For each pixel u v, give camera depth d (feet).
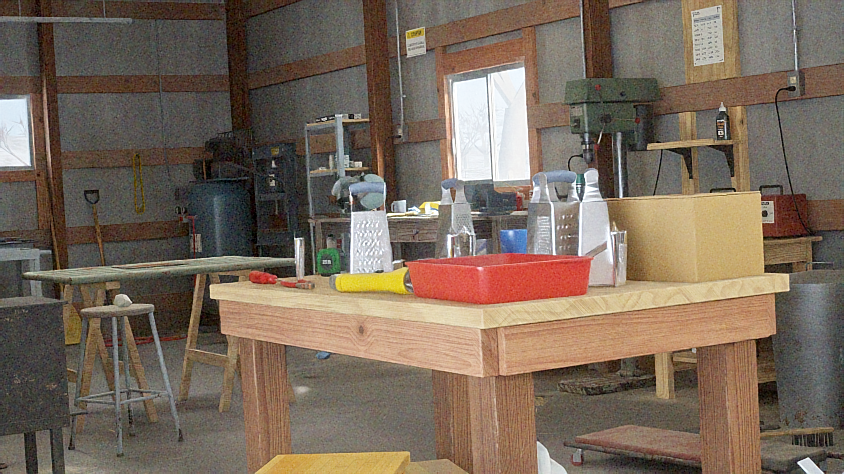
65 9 35.315
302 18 34.831
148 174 36.651
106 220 36.047
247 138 37.705
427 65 29.701
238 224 35.313
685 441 15.973
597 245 8.754
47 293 35.228
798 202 19.981
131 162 36.266
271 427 10.930
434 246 29.967
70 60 35.522
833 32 19.827
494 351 7.782
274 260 22.205
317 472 7.842
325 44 33.820
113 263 36.151
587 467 16.339
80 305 35.553
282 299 9.912
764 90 20.923
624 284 8.576
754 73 21.259
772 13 20.840
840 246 19.994
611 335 8.154
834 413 17.722
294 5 35.181
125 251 36.323
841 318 17.597
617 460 16.642
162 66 36.847
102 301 21.054
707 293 8.505
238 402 23.096
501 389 7.887
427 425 19.848
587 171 8.757
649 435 16.470
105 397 24.563
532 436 8.004
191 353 23.538
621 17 23.944
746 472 8.912
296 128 35.570
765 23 20.982
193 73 37.315
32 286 31.017
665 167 23.217
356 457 8.220
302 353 29.672
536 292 7.988
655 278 8.862
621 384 21.973
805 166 20.478
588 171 8.754
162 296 36.733
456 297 8.171
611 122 22.173
